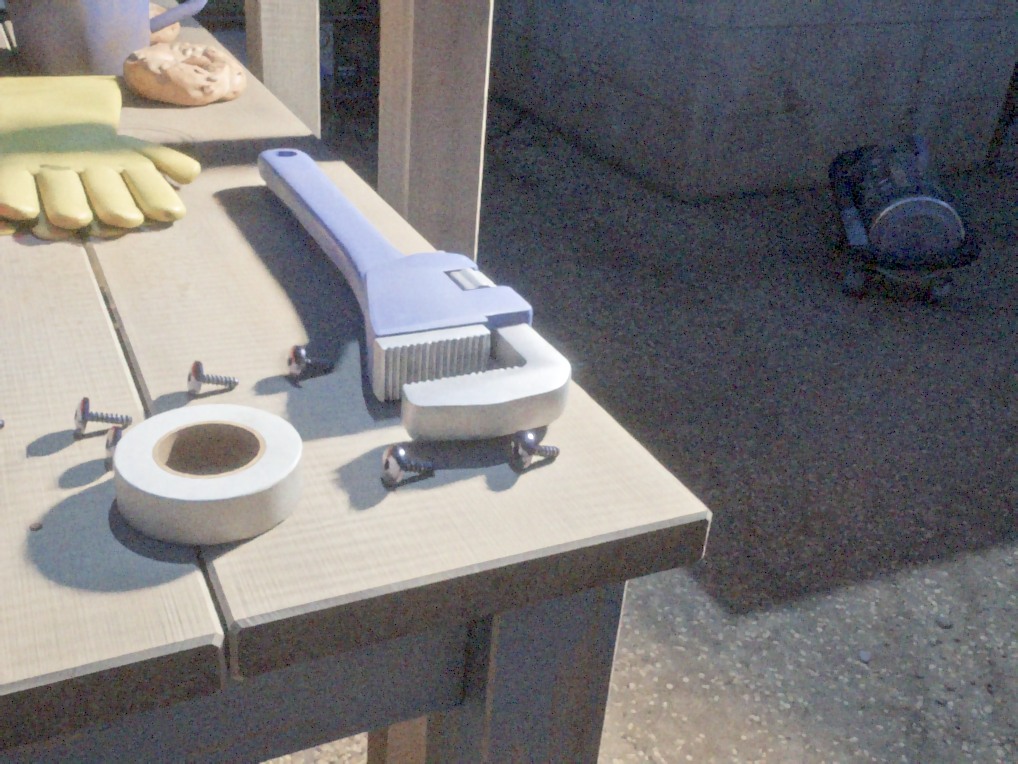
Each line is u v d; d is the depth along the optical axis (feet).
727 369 7.027
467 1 2.412
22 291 1.738
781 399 6.715
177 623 1.088
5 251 1.872
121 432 1.308
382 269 1.660
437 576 1.180
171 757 1.335
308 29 3.612
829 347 7.419
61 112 2.438
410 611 1.183
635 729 4.247
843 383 6.960
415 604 1.181
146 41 2.973
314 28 3.619
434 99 2.485
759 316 7.800
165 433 1.278
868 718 4.392
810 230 9.480
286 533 1.225
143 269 1.843
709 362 7.099
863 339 7.568
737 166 10.016
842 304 8.087
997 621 4.984
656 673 4.526
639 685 4.458
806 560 5.282
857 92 10.209
